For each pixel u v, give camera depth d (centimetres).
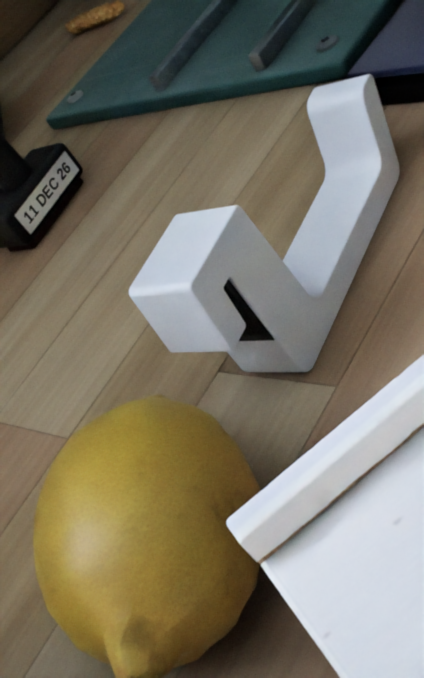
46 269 35.6
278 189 30.5
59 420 27.7
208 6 42.5
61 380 29.3
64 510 16.8
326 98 26.3
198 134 36.9
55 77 52.9
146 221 34.0
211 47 40.8
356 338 23.2
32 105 51.5
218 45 40.5
